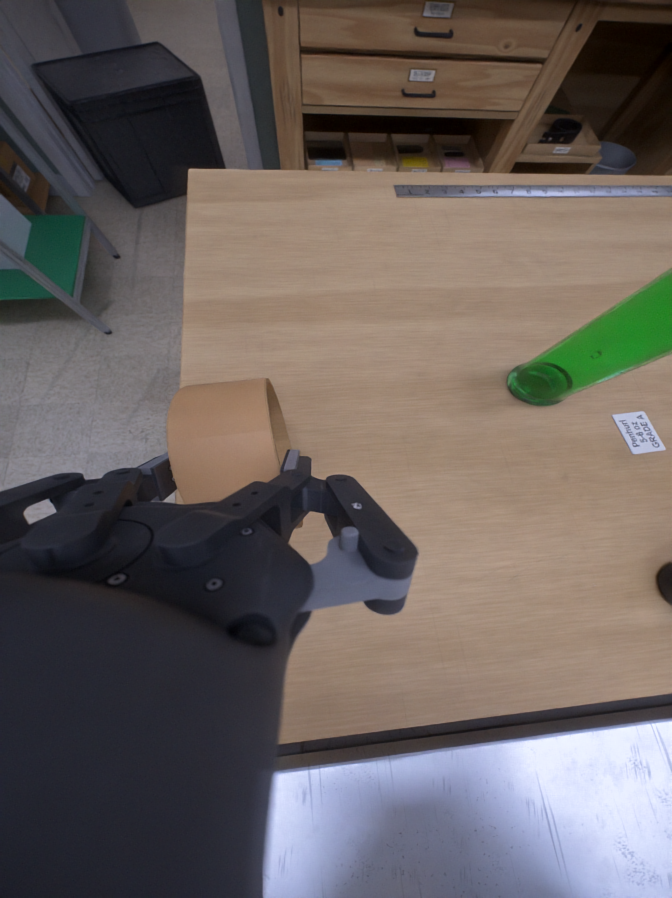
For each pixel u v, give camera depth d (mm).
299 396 294
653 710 266
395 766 235
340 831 222
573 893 218
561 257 372
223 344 307
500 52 811
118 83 1177
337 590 64
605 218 398
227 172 384
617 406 311
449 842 223
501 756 241
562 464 288
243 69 1131
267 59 1117
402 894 213
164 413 1213
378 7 722
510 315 340
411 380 307
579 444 296
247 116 1269
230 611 50
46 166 1050
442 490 274
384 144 1167
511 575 255
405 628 238
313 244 356
